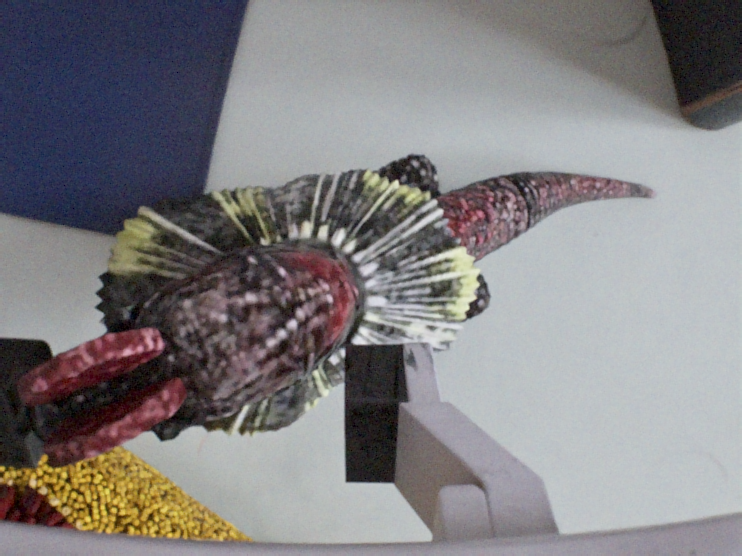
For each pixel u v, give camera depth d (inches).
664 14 9.40
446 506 2.77
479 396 9.74
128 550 2.18
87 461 7.61
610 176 9.78
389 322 5.22
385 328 5.23
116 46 9.35
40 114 9.32
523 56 9.72
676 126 9.81
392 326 5.26
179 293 3.45
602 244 9.78
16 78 9.30
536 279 9.75
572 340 9.78
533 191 7.63
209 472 9.61
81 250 9.51
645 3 9.78
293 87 9.60
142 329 3.21
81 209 9.36
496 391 9.74
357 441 3.66
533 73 9.73
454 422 3.33
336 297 3.93
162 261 5.10
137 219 5.38
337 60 9.62
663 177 9.81
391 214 5.52
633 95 9.78
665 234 9.82
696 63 8.89
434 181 7.19
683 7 8.78
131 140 9.38
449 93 9.68
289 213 5.31
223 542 2.29
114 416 3.09
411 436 3.45
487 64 9.70
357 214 5.35
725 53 8.05
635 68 9.78
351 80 9.63
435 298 5.54
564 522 9.80
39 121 9.32
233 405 3.52
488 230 6.86
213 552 2.21
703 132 9.83
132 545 2.21
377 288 5.11
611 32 9.77
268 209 5.48
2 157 9.30
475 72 9.70
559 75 9.74
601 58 9.76
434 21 9.67
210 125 9.42
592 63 9.76
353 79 9.63
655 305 9.82
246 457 9.62
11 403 3.52
